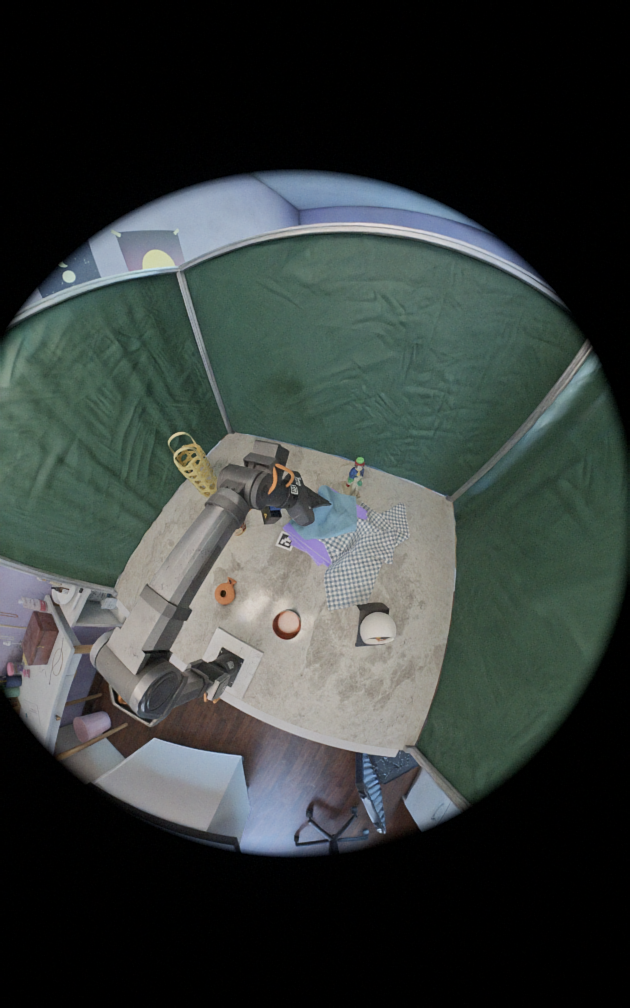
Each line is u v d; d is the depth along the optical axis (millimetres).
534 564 216
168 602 134
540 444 233
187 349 474
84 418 281
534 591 195
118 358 289
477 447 435
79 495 334
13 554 159
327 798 397
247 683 371
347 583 523
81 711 464
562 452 167
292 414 694
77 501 332
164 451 592
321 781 483
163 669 109
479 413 355
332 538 530
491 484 430
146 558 568
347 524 532
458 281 138
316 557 515
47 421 191
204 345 506
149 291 236
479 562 409
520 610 213
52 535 268
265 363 530
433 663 372
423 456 589
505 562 307
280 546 591
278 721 325
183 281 279
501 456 383
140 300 234
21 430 139
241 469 240
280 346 459
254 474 233
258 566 559
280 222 572
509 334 157
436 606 461
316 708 343
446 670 337
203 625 462
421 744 232
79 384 230
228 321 414
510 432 327
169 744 524
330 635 449
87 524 375
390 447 636
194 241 361
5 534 139
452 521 613
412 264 154
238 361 549
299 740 664
